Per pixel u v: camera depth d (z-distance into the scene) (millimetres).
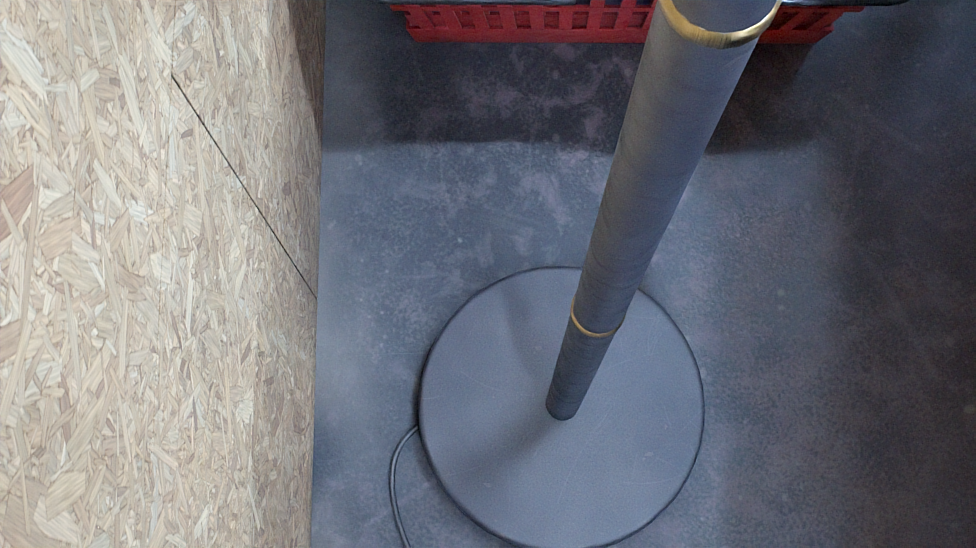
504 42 1379
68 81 556
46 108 529
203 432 814
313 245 1297
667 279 1333
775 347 1320
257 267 995
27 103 508
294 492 1180
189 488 777
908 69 1376
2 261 483
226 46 879
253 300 979
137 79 663
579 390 1066
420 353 1319
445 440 1273
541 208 1347
